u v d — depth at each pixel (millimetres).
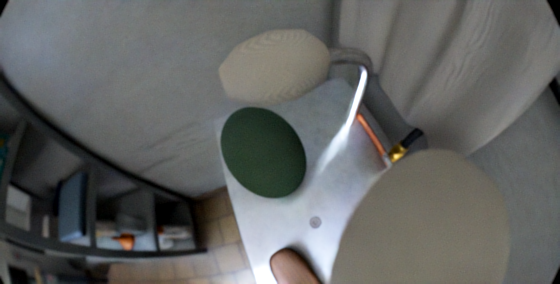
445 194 71
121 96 391
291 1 357
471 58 94
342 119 422
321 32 464
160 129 572
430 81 160
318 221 326
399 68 210
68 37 163
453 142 155
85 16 162
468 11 66
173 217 1106
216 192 1255
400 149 276
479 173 72
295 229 327
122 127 480
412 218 72
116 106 406
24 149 212
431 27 123
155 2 243
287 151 312
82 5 135
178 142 671
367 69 253
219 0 304
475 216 55
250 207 358
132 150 592
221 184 1183
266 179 292
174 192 1053
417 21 134
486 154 147
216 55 430
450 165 81
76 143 406
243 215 352
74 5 119
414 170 93
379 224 81
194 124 623
